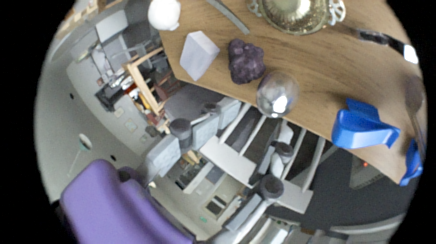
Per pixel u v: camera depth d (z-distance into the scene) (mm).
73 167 652
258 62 139
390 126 52
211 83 289
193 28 189
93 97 2598
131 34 1869
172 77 2108
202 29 181
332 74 113
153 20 144
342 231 235
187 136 63
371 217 121
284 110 133
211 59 212
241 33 152
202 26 176
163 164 51
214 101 960
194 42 180
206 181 4765
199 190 4519
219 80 264
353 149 148
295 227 656
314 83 140
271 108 133
